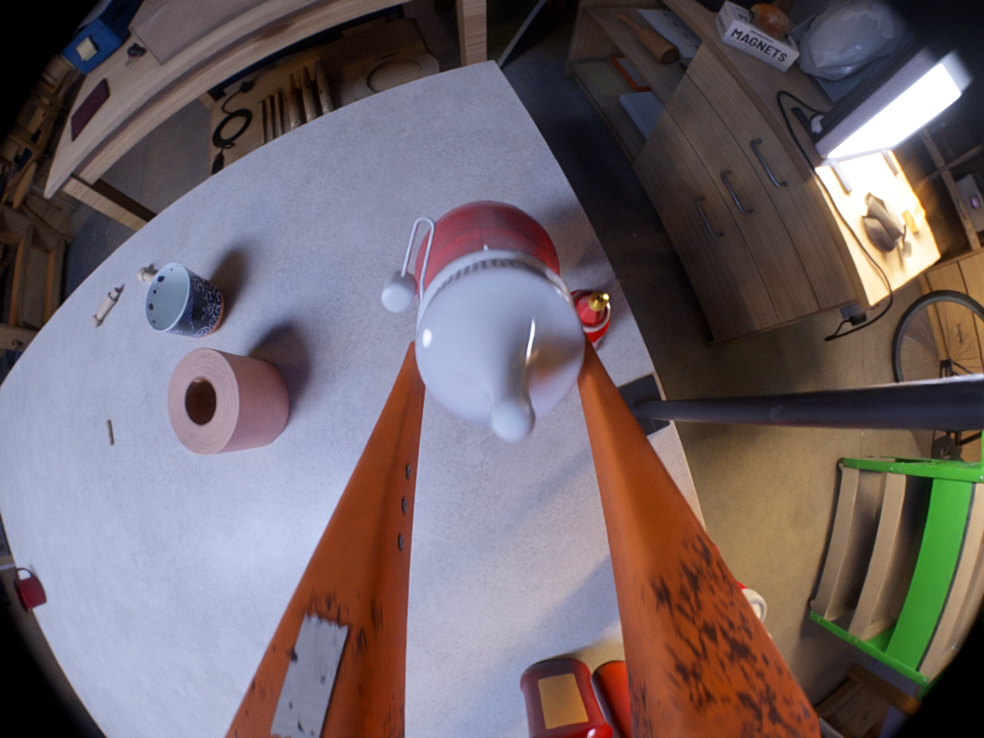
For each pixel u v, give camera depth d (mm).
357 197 424
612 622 379
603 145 1242
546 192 425
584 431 400
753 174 660
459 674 372
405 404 96
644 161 1060
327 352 407
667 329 1179
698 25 523
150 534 381
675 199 1002
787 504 1124
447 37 1300
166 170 1244
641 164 1084
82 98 336
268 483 392
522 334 82
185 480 390
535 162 429
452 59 1283
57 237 1092
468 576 385
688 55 870
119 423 395
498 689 370
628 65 1158
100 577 367
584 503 393
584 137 1244
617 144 1243
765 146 584
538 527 391
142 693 342
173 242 420
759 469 1137
